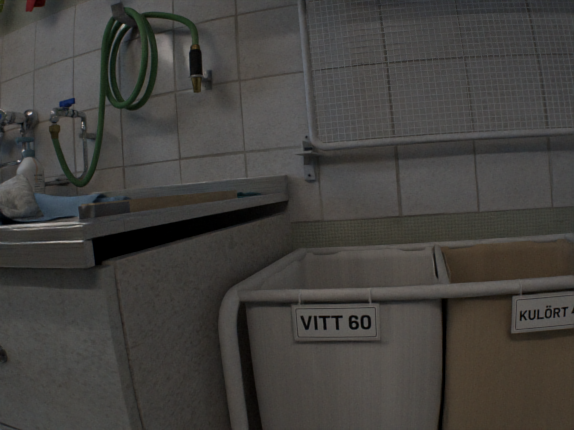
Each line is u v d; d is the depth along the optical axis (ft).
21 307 1.366
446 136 2.713
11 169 3.809
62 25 3.551
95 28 3.456
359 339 1.707
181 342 1.642
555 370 1.556
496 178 2.776
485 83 2.653
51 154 3.655
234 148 3.210
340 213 3.055
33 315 1.353
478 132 2.669
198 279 1.817
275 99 3.108
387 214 2.977
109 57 3.433
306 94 2.919
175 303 1.629
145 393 1.379
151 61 3.093
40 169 3.369
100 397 1.304
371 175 2.985
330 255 2.871
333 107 3.013
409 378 1.687
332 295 1.732
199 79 3.058
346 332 1.717
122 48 3.396
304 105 3.061
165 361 1.521
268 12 3.073
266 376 1.854
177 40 3.266
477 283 1.604
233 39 3.154
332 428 1.731
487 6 2.688
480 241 2.628
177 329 1.624
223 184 3.193
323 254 2.880
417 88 2.863
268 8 3.073
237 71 3.163
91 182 3.553
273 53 3.087
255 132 3.162
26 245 1.243
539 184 2.704
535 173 2.706
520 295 1.540
